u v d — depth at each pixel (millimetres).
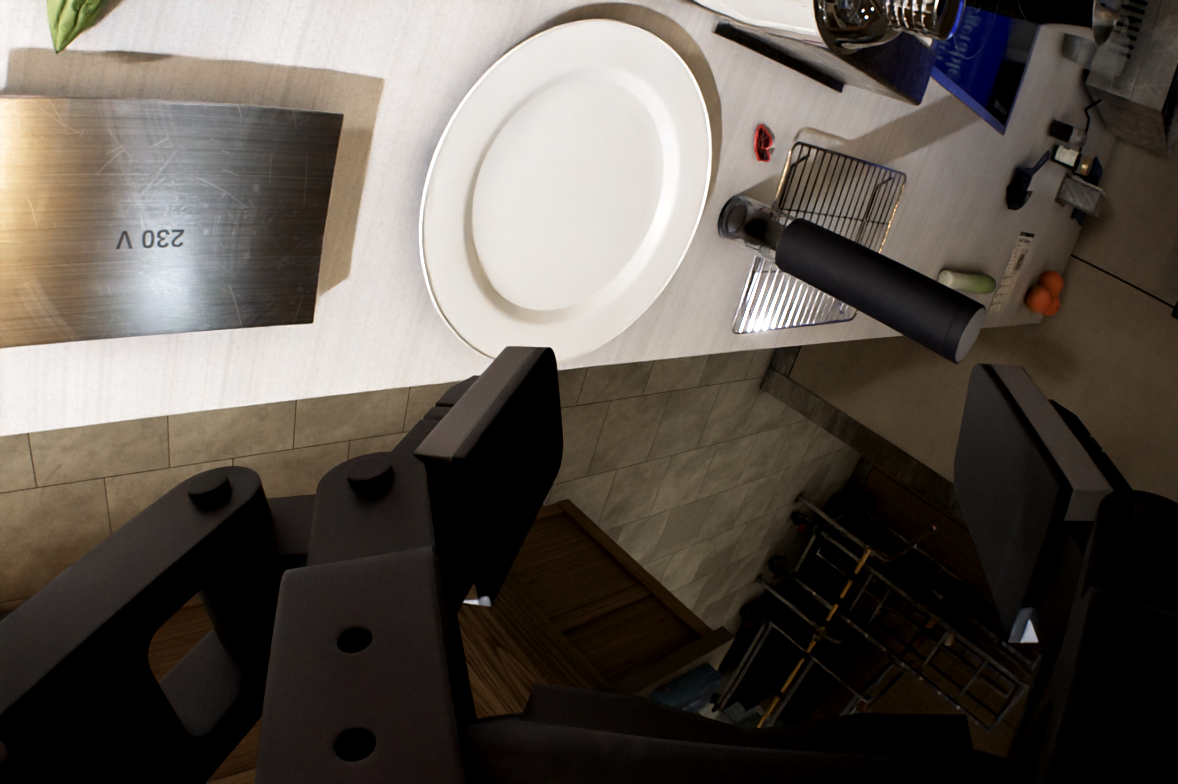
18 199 269
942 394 2315
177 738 59
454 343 540
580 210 542
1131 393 1815
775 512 3762
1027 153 1197
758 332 827
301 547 70
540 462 106
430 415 97
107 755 51
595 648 1689
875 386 2512
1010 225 1317
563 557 1979
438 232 456
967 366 2234
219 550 65
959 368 2258
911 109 812
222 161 333
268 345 436
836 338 981
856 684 4429
